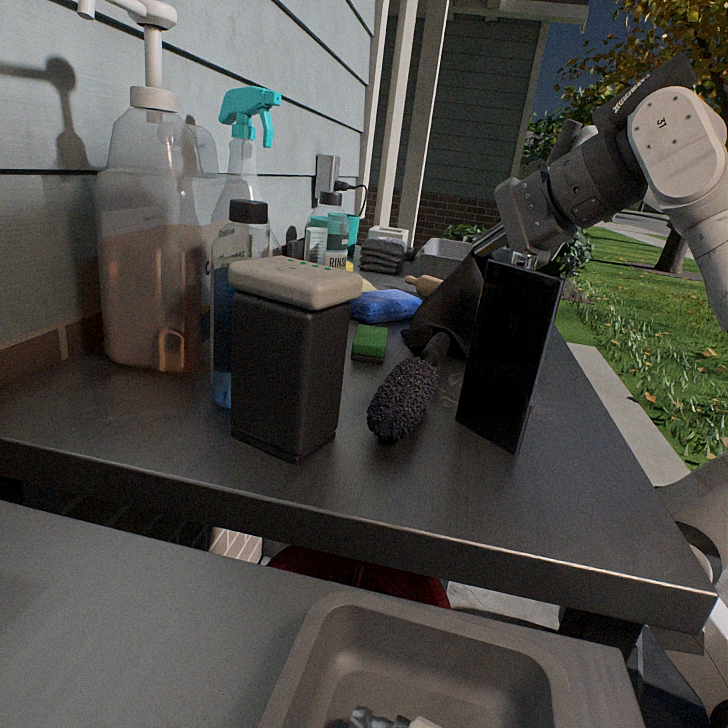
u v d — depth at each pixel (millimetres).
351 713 221
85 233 547
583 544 353
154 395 484
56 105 475
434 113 5273
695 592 322
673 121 459
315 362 377
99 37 518
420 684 238
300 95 1113
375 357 630
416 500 378
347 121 1561
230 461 397
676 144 461
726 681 840
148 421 438
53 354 524
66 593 265
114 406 455
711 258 480
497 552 339
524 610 1389
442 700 232
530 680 227
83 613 255
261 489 368
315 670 224
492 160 5326
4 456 394
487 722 224
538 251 615
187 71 686
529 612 1385
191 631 253
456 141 5327
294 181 1203
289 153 1117
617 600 335
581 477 436
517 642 234
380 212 2031
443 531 349
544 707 213
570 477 434
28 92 443
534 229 599
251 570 295
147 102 451
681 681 1039
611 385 3126
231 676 234
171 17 438
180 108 680
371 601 247
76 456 380
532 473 433
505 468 436
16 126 435
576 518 380
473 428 491
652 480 2110
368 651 246
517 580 344
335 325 387
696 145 451
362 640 247
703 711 980
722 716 843
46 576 273
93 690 220
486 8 4521
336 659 242
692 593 323
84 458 380
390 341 721
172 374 533
